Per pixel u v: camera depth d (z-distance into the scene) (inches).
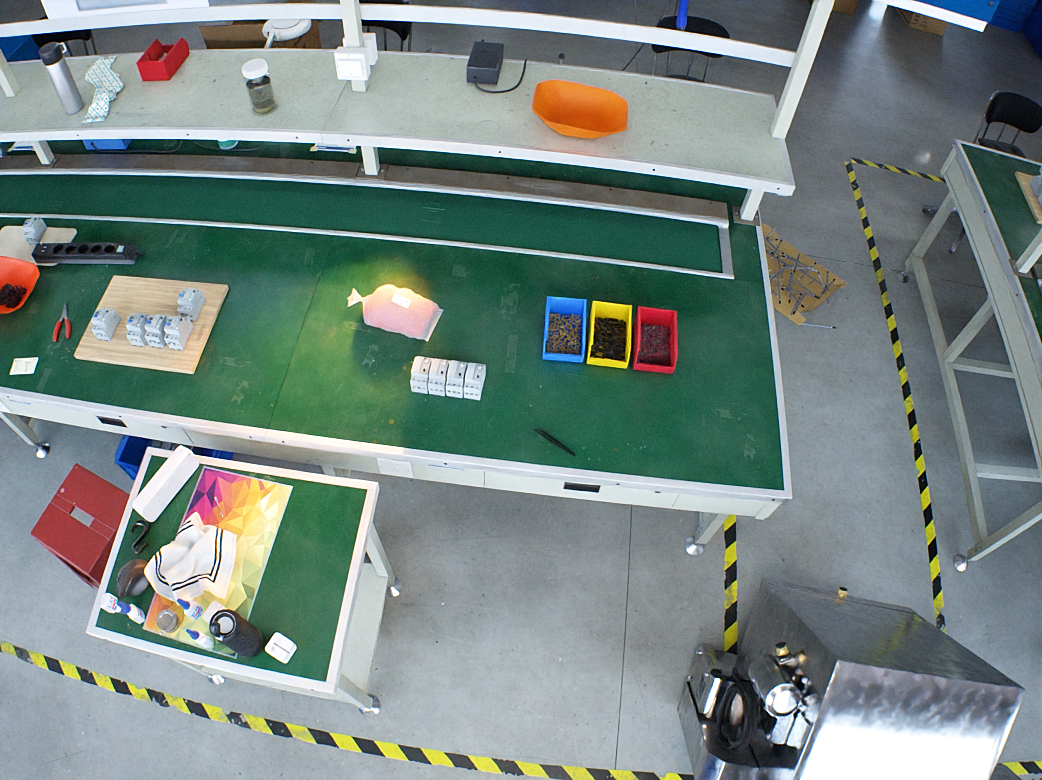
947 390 100.98
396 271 78.38
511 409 69.23
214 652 55.08
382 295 73.65
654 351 73.04
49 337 72.14
